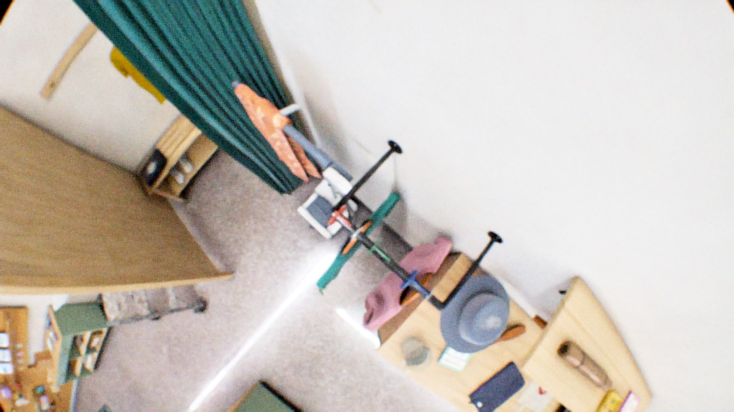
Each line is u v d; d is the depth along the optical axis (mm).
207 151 1795
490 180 487
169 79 459
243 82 700
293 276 1794
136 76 921
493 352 934
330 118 886
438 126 477
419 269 870
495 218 590
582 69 173
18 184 259
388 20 321
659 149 142
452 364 908
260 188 1897
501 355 932
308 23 454
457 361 910
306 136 1411
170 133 1489
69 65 460
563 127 253
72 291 407
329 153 1344
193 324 1677
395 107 532
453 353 917
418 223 1171
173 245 1335
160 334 1629
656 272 227
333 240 1851
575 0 119
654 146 147
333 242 1848
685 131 98
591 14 117
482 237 742
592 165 251
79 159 786
